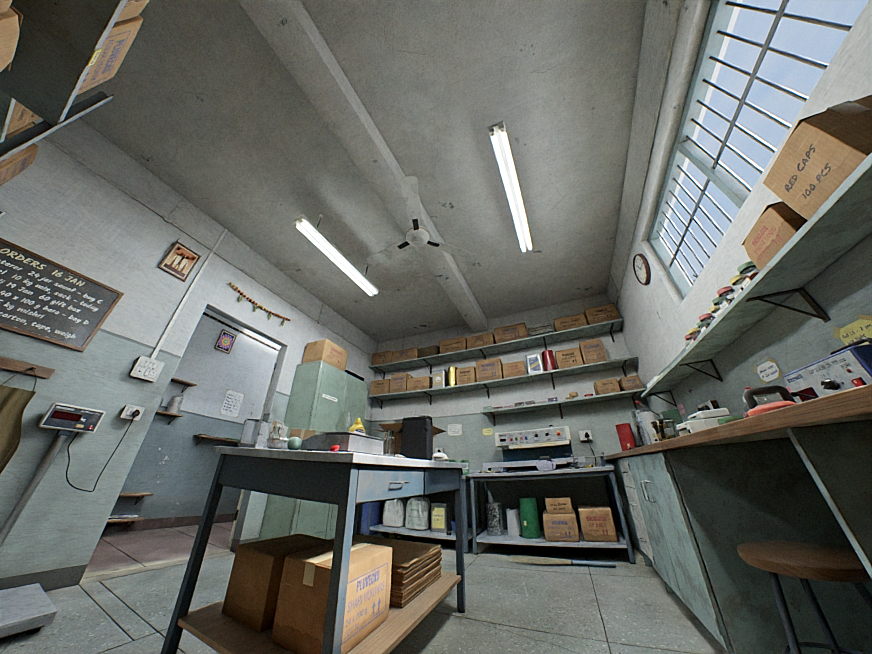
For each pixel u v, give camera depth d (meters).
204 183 2.140
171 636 0.788
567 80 1.533
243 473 1.032
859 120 0.501
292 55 1.303
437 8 1.265
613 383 2.787
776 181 0.686
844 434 0.417
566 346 3.438
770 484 0.891
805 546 0.696
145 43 1.315
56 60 0.603
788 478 0.874
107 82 1.456
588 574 1.692
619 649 0.933
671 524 1.105
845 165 0.508
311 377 2.905
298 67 1.353
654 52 1.263
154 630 0.967
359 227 2.647
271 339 2.939
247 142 1.867
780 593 0.634
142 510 2.319
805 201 0.620
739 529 0.874
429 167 2.104
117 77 1.439
